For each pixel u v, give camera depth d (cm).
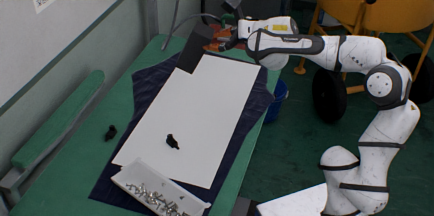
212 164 168.1
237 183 161.8
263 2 317.3
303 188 277.5
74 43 175.9
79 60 182.4
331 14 294.1
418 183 285.3
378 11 273.3
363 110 339.2
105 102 193.0
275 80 211.6
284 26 142.6
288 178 283.1
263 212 166.6
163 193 154.4
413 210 268.6
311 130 318.9
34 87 157.3
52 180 158.7
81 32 179.1
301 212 167.5
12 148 153.0
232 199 156.2
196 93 200.6
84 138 175.6
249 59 224.1
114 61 213.5
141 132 179.5
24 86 151.7
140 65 215.4
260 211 166.9
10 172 149.0
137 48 236.3
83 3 175.7
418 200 274.7
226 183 161.6
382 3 269.4
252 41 136.9
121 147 172.6
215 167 167.0
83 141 174.3
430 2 273.6
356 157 141.8
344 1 281.3
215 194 157.3
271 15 322.1
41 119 165.8
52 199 152.4
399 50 408.3
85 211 149.3
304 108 337.5
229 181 162.4
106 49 202.9
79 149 170.9
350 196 131.8
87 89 178.6
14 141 153.2
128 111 189.2
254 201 258.3
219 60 221.7
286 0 365.5
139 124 183.0
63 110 168.2
